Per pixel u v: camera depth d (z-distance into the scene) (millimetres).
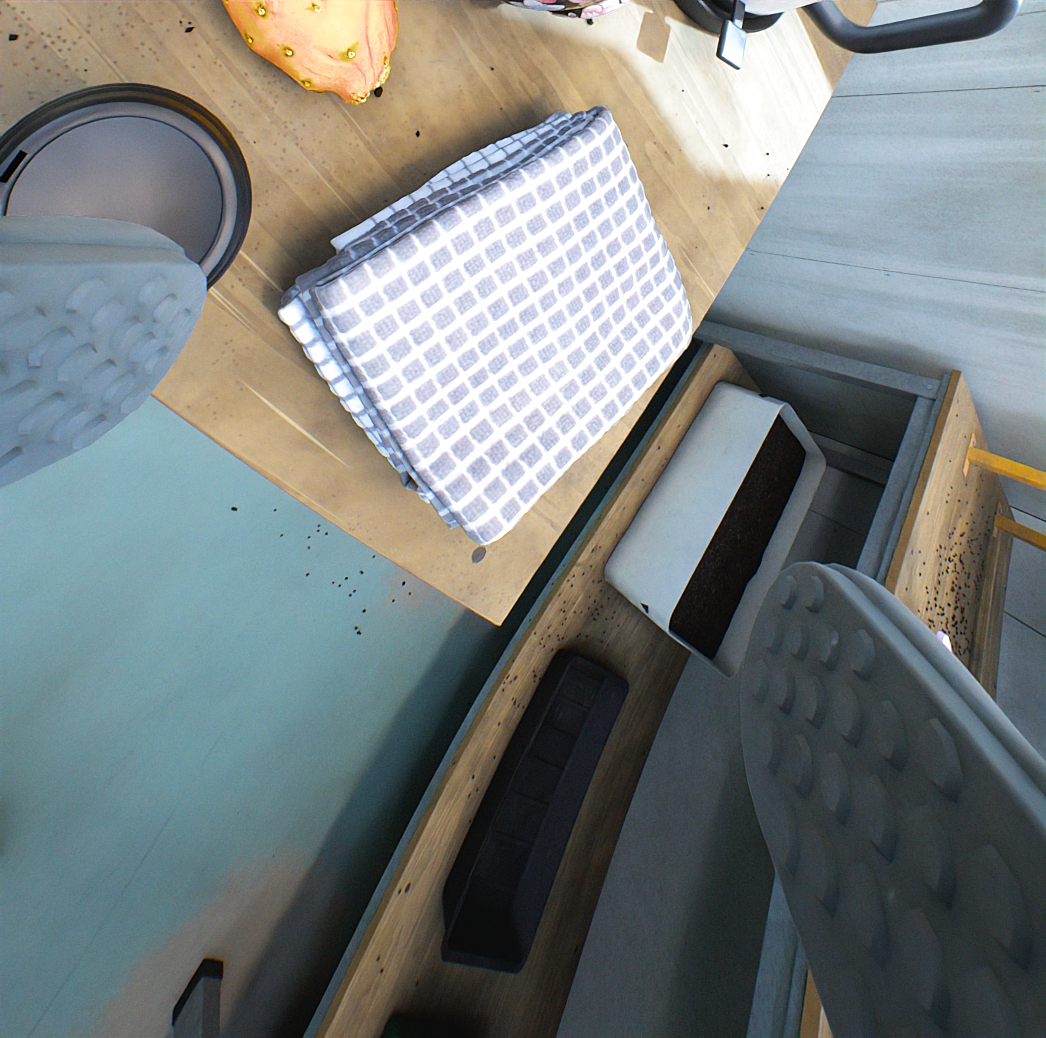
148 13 221
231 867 906
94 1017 809
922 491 854
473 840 914
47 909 781
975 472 1029
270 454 237
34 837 772
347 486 258
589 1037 1025
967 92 668
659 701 1251
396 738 1079
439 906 896
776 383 1601
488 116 325
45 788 777
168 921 858
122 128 134
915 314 1008
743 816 1100
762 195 487
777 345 1276
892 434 1386
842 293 1107
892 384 1051
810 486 1397
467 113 317
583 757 1066
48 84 197
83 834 801
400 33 295
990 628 1059
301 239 256
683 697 1288
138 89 143
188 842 872
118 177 133
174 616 865
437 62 307
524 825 1000
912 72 701
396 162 289
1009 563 1177
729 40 402
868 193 886
